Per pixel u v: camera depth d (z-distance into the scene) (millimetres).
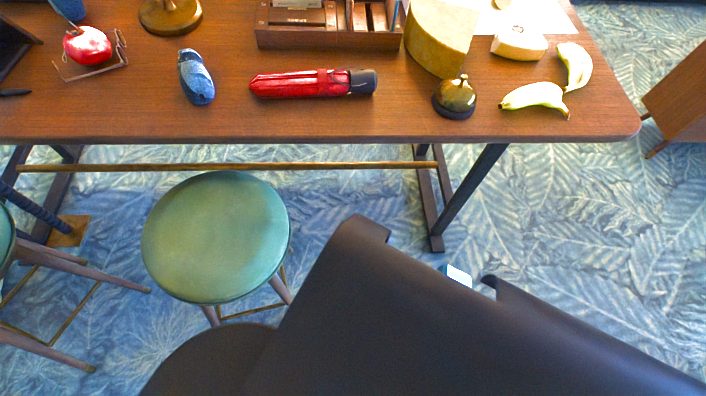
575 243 1572
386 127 650
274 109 654
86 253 1401
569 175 1761
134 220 1485
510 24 836
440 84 667
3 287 1317
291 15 725
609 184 1749
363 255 318
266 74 637
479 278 1460
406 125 656
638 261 1549
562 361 285
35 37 645
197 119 630
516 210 1637
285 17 720
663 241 1608
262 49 734
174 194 820
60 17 741
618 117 705
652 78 2183
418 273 315
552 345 292
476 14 719
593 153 1844
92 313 1293
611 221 1642
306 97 674
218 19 773
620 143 1892
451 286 313
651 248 1585
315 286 308
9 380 1172
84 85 652
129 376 1201
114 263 1389
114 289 1340
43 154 1615
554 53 793
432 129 656
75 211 1487
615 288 1479
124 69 679
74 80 656
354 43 735
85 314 1289
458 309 300
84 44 634
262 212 810
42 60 676
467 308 301
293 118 646
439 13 712
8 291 1311
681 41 2400
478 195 1664
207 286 726
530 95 658
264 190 848
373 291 304
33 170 1295
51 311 1287
